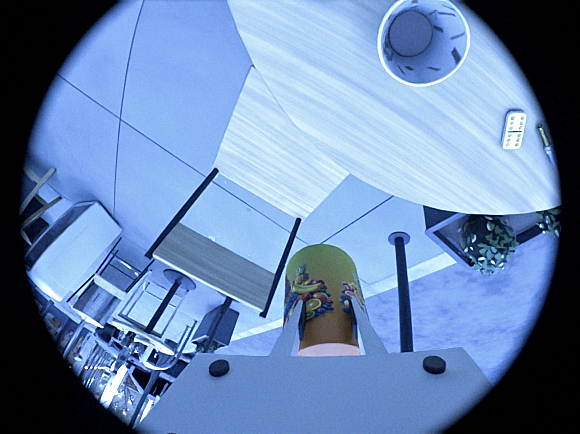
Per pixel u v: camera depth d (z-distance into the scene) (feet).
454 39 0.575
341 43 0.818
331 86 0.932
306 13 0.778
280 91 0.996
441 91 0.832
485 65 0.723
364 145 1.064
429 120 0.916
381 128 0.993
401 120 0.948
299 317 0.467
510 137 0.833
